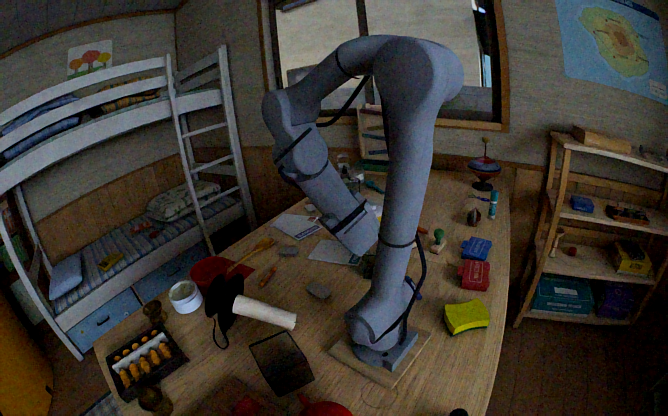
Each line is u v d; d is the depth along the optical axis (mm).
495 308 489
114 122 1144
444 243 722
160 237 1637
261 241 840
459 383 349
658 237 661
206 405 315
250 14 1523
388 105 230
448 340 443
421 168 258
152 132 2156
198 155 2551
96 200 1696
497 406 763
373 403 344
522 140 1057
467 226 817
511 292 1367
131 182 2031
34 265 810
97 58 1372
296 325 525
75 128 925
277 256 773
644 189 684
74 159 1429
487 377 344
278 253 788
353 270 687
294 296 611
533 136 1018
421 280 371
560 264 947
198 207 1796
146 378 324
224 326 493
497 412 734
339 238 472
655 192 633
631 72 547
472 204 955
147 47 1824
